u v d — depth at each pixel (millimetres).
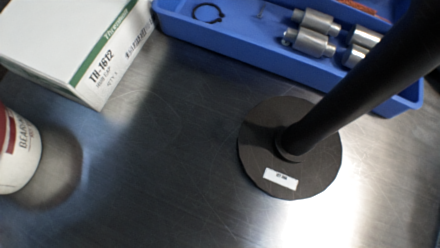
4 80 287
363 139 268
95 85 247
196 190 244
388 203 241
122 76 291
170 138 263
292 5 324
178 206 238
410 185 248
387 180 251
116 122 269
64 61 211
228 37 265
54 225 227
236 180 249
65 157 253
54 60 212
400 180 251
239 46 272
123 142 261
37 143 247
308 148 204
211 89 286
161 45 308
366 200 243
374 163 257
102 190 242
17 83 286
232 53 290
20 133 219
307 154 230
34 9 237
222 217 235
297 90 288
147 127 267
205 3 329
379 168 255
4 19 234
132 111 274
